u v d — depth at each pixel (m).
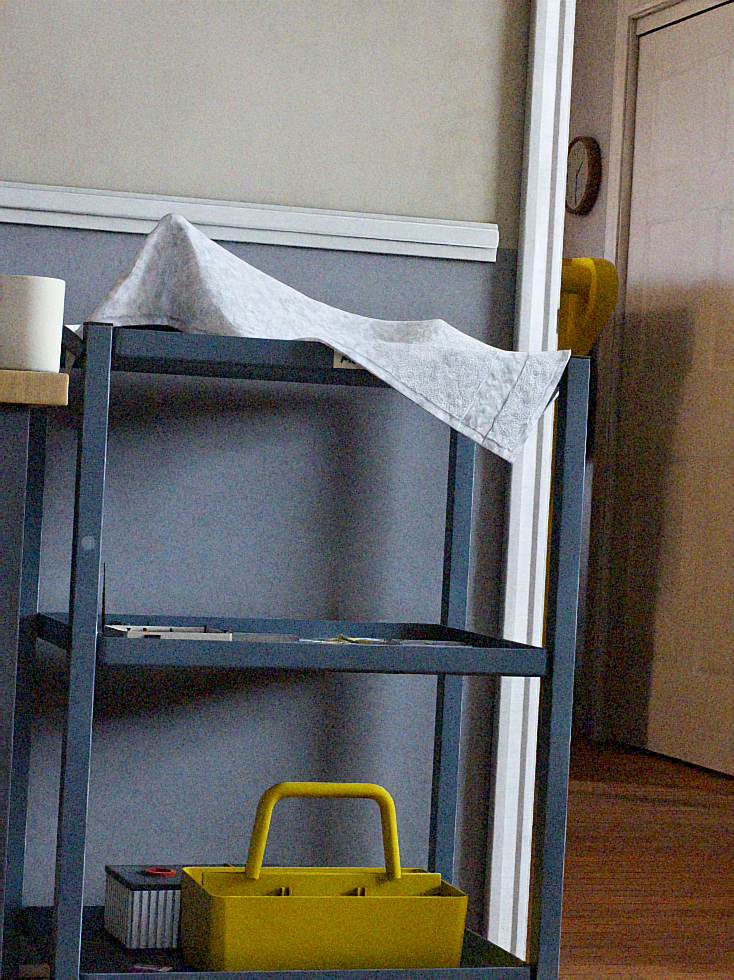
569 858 4.572
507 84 3.129
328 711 3.073
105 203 2.955
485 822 3.142
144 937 2.810
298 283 3.048
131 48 2.976
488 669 2.687
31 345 2.381
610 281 6.103
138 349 2.558
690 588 6.171
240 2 3.017
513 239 3.136
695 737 6.102
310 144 3.049
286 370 2.643
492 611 3.138
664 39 6.489
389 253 3.078
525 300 3.125
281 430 3.045
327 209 3.058
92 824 2.982
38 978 2.960
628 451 6.583
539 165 3.128
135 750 2.997
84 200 2.947
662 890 4.266
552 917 2.716
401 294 3.090
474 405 2.656
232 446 3.026
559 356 2.701
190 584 3.013
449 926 2.701
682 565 6.223
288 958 2.653
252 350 2.596
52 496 2.958
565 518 2.710
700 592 6.128
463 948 2.924
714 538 6.058
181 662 2.579
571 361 2.708
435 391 2.642
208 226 3.003
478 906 3.141
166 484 3.001
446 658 2.672
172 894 2.825
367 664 2.644
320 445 3.062
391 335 2.765
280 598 3.050
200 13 3.002
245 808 3.042
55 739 2.965
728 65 6.120
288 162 3.041
